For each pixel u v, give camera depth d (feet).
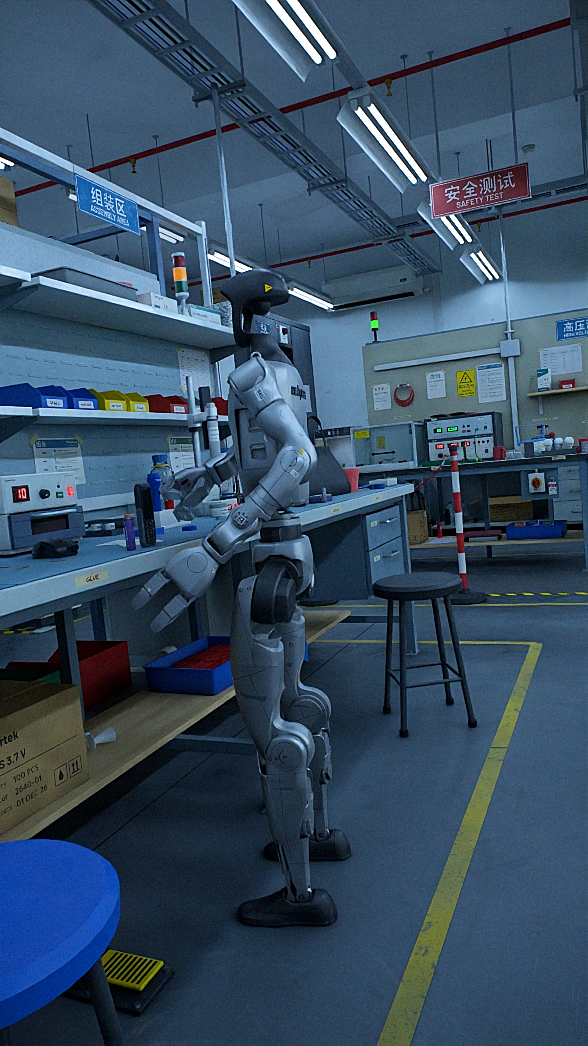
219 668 7.789
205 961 4.540
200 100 11.520
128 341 8.534
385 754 7.404
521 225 23.981
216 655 8.475
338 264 26.571
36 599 3.730
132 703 7.748
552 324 18.118
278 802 4.719
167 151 17.303
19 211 19.217
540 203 23.679
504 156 19.621
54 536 5.478
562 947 4.356
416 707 8.673
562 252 23.588
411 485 10.722
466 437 17.879
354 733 8.047
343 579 9.533
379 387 20.029
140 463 8.617
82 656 9.587
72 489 5.725
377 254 25.966
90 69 13.579
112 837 6.233
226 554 4.341
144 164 17.587
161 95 14.753
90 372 7.877
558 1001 3.942
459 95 14.594
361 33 13.269
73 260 8.210
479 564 18.598
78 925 2.362
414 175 14.763
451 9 12.807
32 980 2.166
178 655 8.667
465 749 7.336
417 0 12.457
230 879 5.421
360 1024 3.916
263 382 4.374
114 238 23.198
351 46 13.657
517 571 17.072
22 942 2.297
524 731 7.645
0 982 2.133
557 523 18.118
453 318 25.180
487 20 13.245
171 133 16.438
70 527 5.644
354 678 10.045
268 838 5.963
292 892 4.929
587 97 11.287
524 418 18.633
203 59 10.603
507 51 14.158
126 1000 4.221
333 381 27.158
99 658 8.776
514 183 13.773
